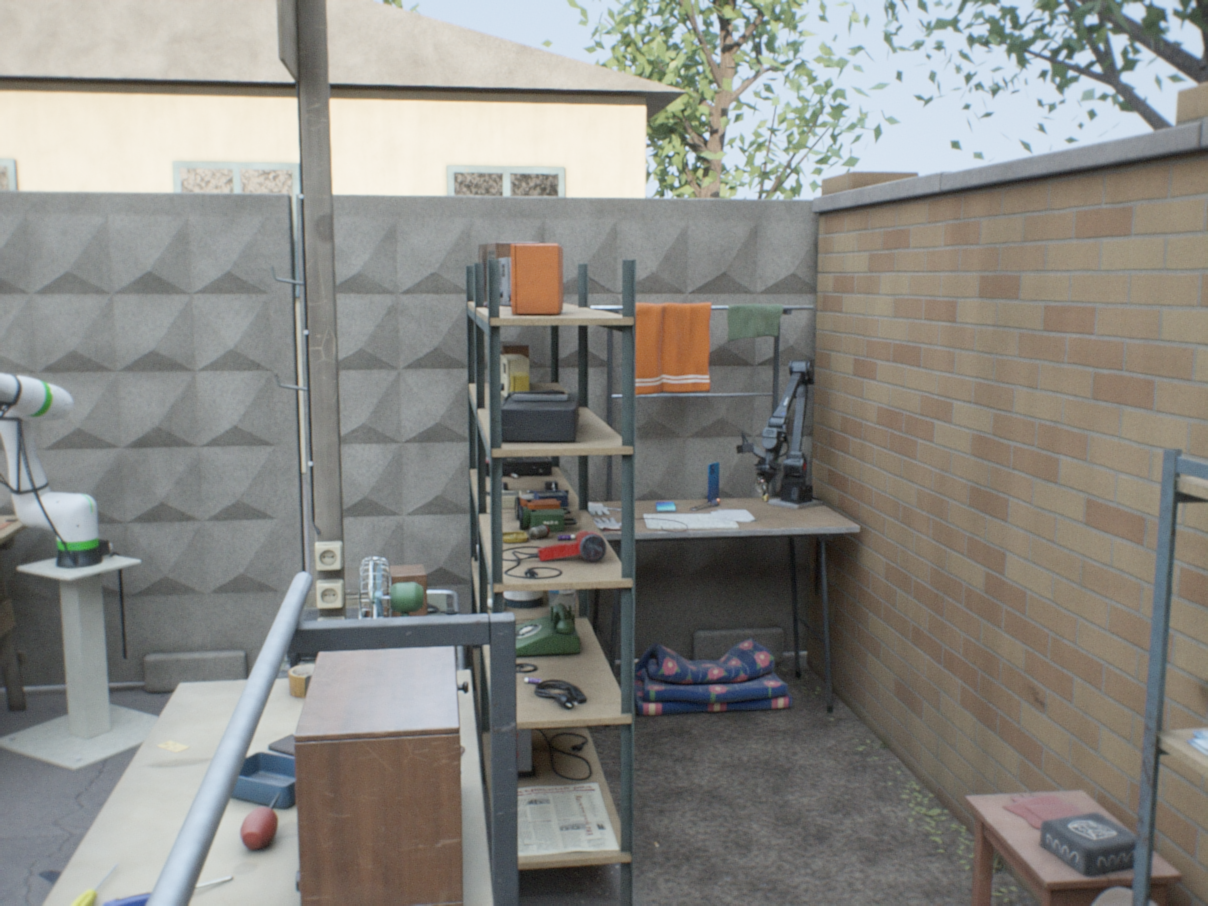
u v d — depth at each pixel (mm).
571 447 2966
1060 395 3074
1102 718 2909
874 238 4340
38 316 4612
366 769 1682
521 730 3569
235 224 4668
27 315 4607
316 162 2645
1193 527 2545
